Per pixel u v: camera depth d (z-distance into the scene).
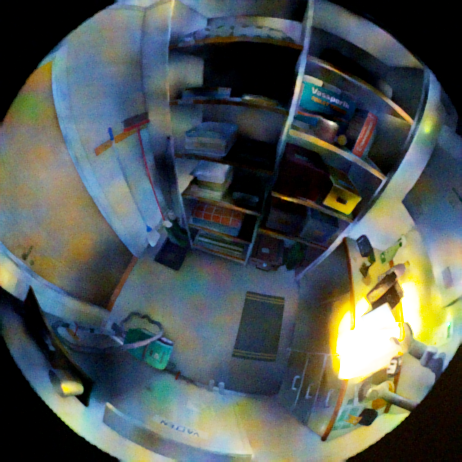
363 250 0.672
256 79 0.602
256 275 1.529
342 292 0.685
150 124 0.994
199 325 1.163
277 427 0.276
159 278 1.395
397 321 0.378
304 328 0.933
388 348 0.319
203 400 0.409
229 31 0.221
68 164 0.486
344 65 0.231
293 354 0.877
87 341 0.492
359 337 0.412
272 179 0.744
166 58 0.322
